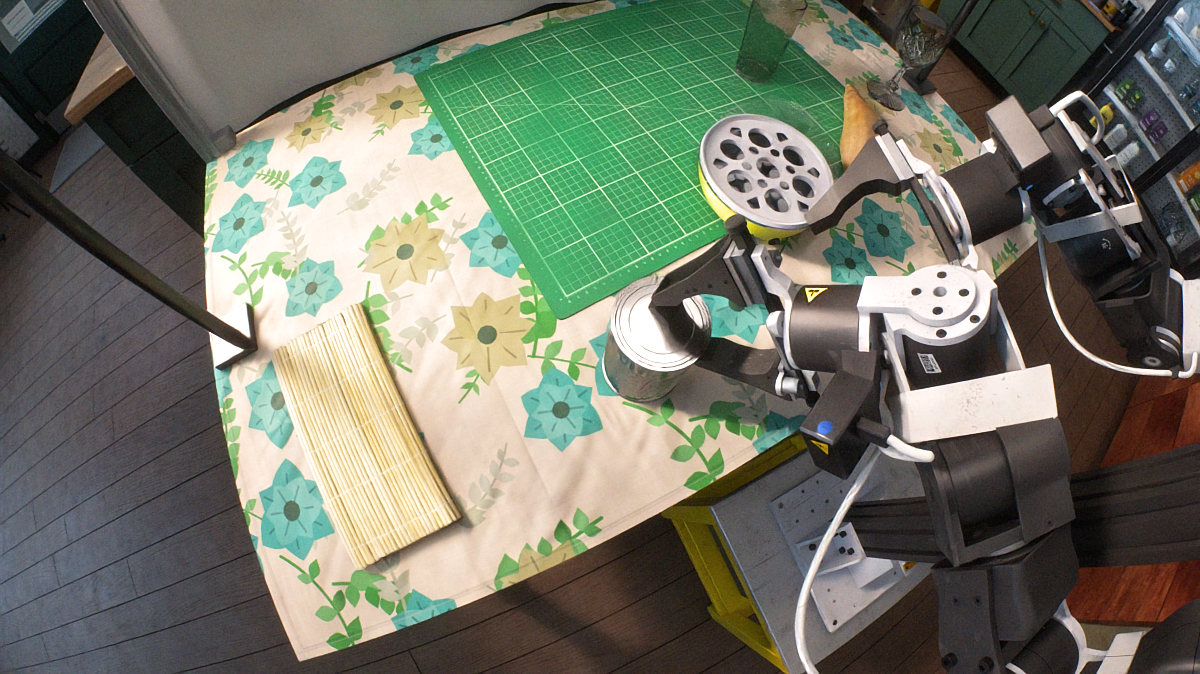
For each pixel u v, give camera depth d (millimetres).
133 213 1314
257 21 428
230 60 446
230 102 495
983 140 1690
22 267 1196
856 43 685
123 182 1377
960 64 1952
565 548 381
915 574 593
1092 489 215
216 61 429
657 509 396
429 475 386
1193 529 108
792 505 625
